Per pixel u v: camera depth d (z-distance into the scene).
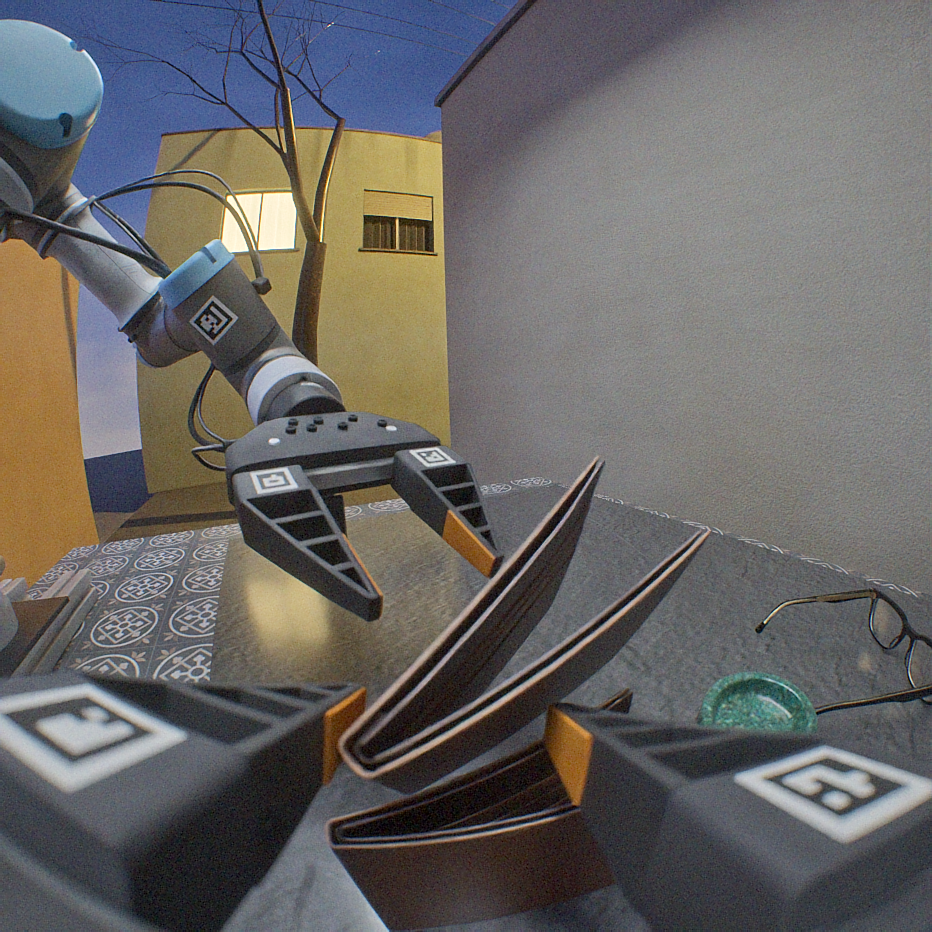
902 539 0.322
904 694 0.122
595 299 0.803
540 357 1.006
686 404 0.656
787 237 0.401
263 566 0.463
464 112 1.080
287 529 0.150
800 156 0.324
